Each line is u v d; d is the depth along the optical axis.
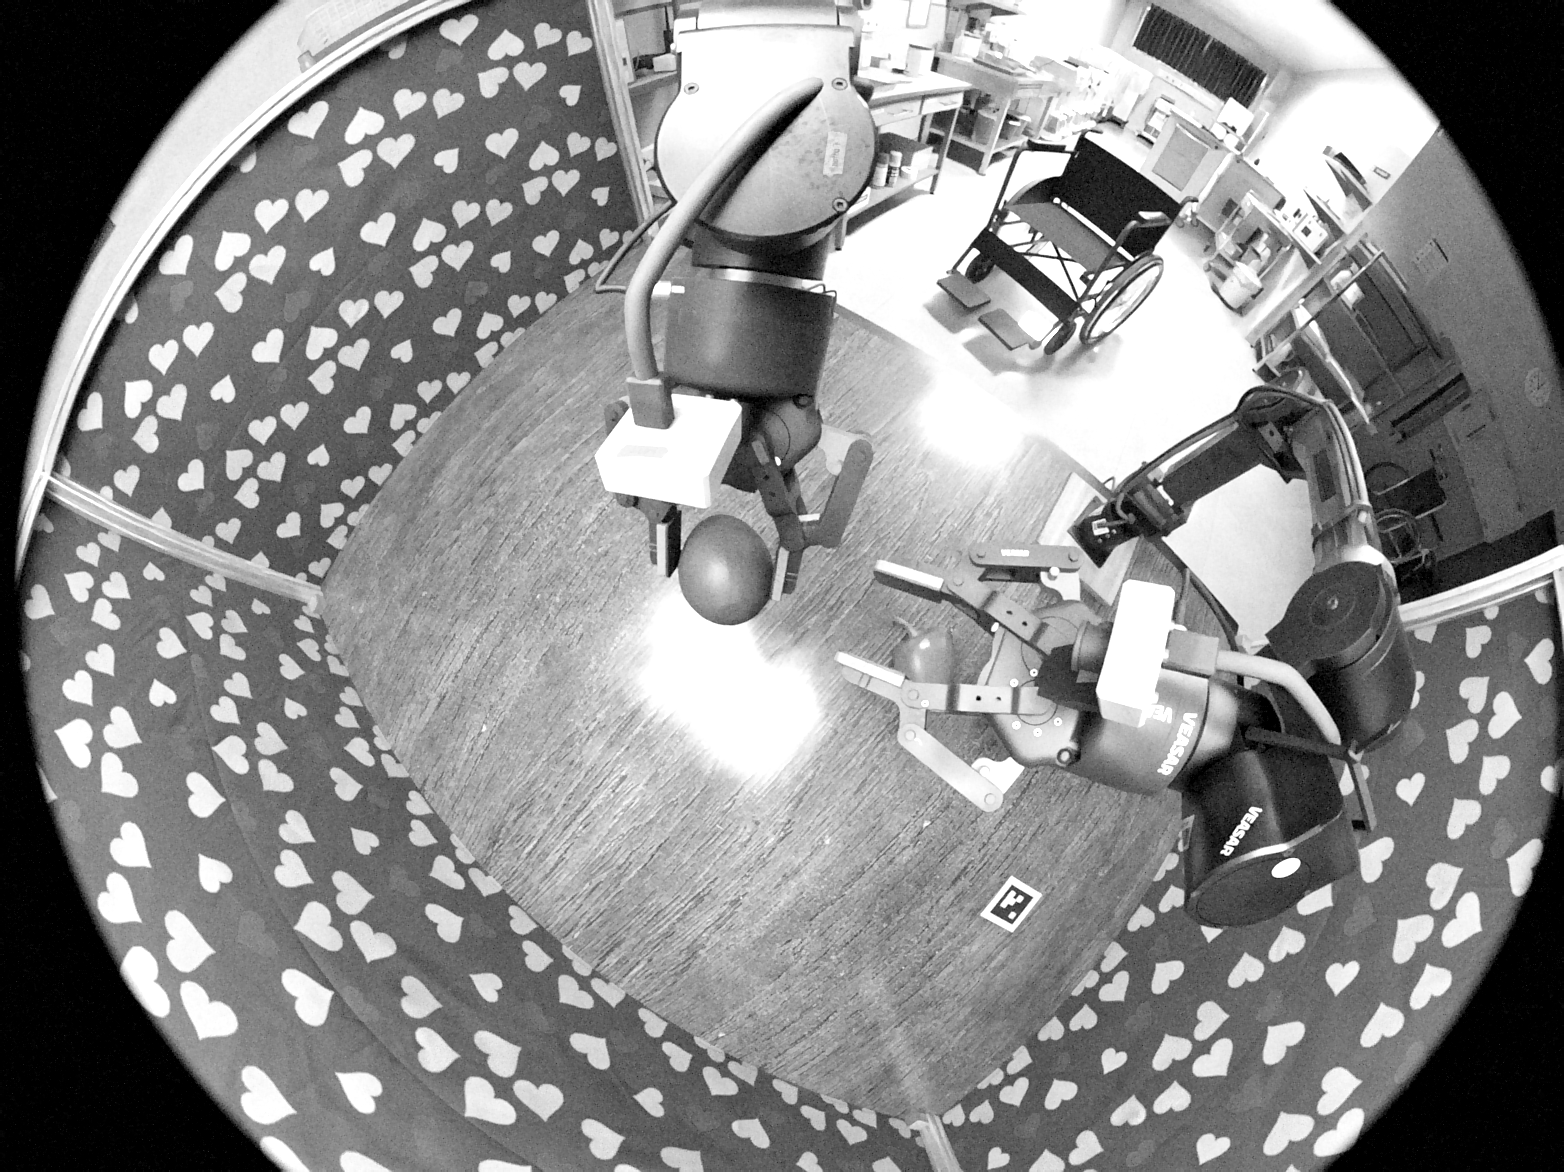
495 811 0.481
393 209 0.292
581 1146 0.142
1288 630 0.116
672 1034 0.389
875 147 0.077
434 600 0.550
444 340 0.541
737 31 0.051
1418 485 1.004
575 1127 0.163
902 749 0.531
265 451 0.322
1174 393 1.645
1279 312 1.521
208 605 0.242
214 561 0.271
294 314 0.258
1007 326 1.474
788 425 0.195
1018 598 0.584
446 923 0.315
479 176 0.367
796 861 0.491
